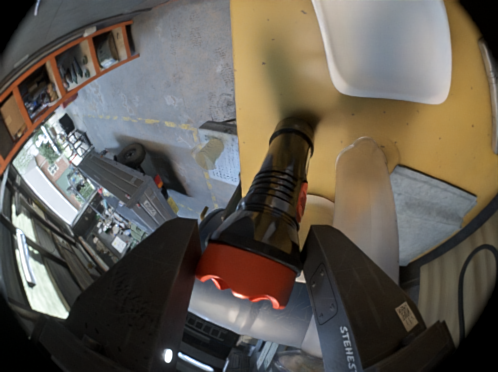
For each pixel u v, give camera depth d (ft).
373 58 0.269
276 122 0.556
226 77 3.609
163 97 4.667
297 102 0.476
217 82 3.780
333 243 0.221
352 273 0.167
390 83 0.282
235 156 2.594
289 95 0.469
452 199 0.365
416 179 0.432
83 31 1.485
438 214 0.424
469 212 0.327
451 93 0.190
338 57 0.301
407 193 0.477
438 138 0.304
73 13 0.564
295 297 0.990
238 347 11.292
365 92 0.315
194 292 1.103
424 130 0.325
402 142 0.397
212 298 1.067
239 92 0.521
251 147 0.679
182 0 2.257
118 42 2.935
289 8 0.278
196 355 8.729
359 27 0.230
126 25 2.858
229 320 1.029
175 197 10.113
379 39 0.226
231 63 3.304
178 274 0.164
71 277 7.420
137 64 3.934
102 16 1.367
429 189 0.420
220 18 2.529
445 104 0.226
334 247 0.213
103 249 16.787
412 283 0.769
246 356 5.941
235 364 4.541
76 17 0.723
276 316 0.949
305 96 0.452
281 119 0.541
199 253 0.271
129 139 7.355
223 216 1.381
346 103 0.413
